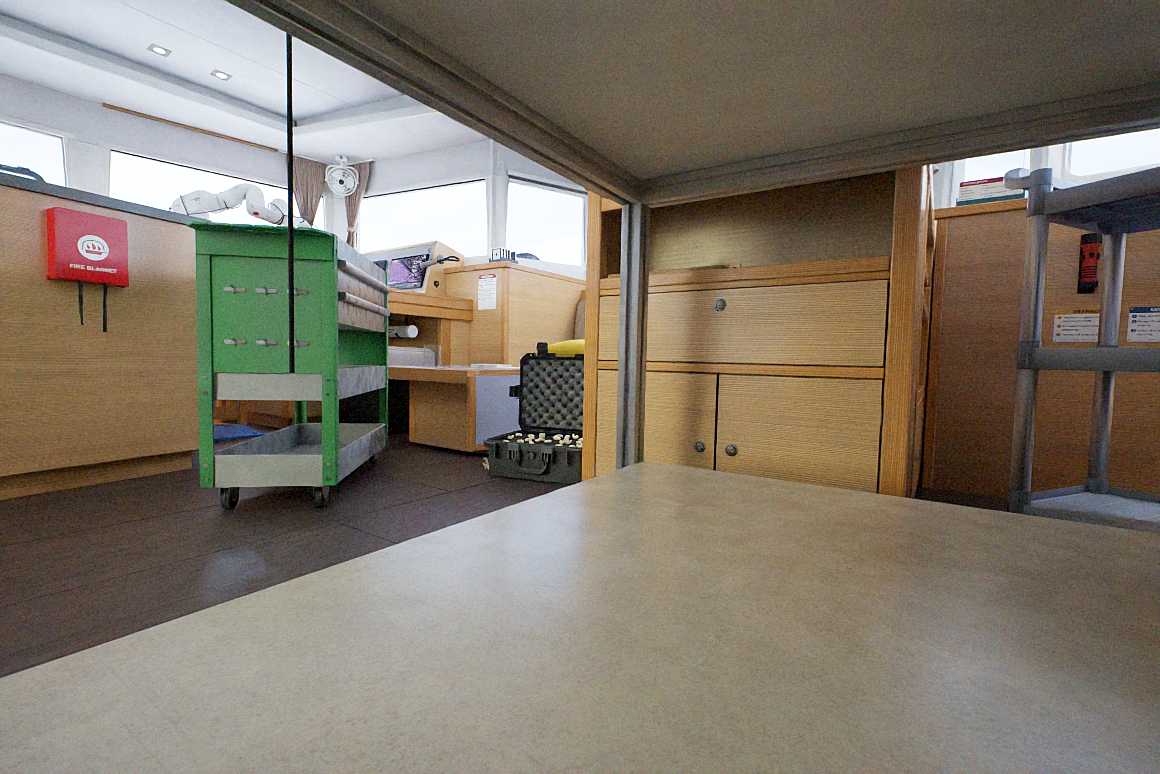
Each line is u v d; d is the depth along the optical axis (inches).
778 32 22.28
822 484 41.83
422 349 118.00
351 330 82.03
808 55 23.90
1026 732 12.12
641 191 41.13
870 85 26.36
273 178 143.86
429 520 55.52
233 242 54.65
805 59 24.22
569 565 21.28
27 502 58.82
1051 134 27.64
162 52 105.80
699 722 12.22
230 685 13.20
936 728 12.19
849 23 21.59
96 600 36.39
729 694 13.27
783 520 27.96
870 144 32.28
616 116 30.33
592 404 54.36
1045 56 23.59
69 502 59.16
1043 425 67.50
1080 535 26.52
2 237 57.42
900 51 23.45
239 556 44.71
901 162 31.78
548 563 21.44
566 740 11.55
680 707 12.73
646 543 24.02
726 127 31.45
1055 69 24.60
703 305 47.07
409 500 62.94
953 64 24.37
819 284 41.48
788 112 29.40
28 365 59.74
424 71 23.31
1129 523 43.25
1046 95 26.96
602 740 11.57
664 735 11.77
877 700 13.16
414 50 23.03
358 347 83.21
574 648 15.21
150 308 70.30
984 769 10.98
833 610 17.90
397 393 113.09
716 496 32.60
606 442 53.52
